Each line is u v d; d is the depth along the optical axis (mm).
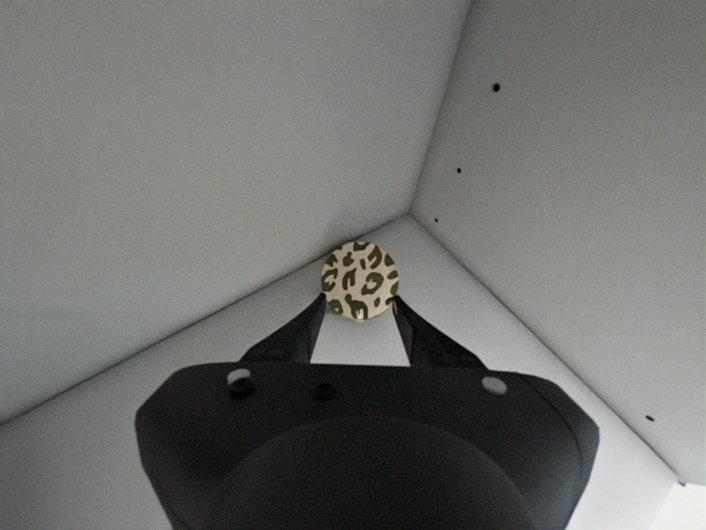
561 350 212
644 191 125
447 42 161
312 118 148
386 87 160
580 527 160
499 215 202
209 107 115
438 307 239
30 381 169
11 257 113
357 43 131
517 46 141
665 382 156
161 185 127
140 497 163
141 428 61
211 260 184
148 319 191
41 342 153
